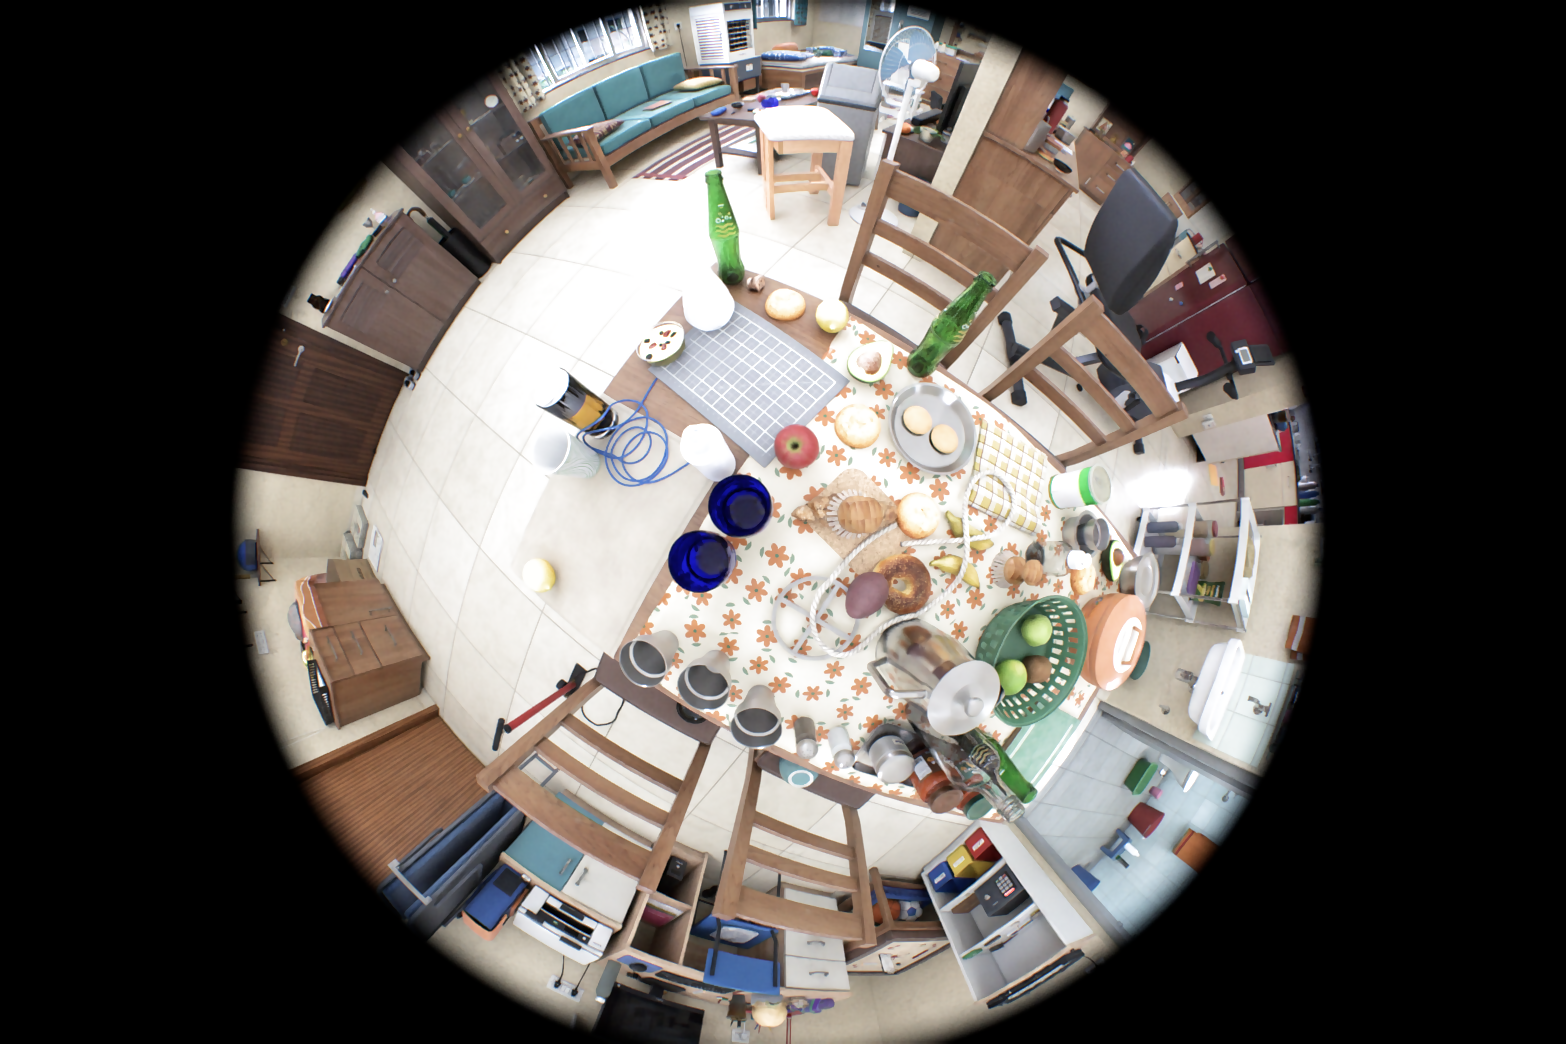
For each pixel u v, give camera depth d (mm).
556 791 1191
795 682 474
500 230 1109
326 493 897
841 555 478
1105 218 361
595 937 468
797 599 479
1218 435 887
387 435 1294
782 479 485
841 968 574
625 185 1341
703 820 1184
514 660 1223
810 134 693
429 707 1147
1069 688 382
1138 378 393
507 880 497
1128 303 479
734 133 1359
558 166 1093
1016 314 1266
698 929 731
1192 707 463
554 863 709
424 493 1265
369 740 594
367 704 694
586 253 1309
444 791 810
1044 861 746
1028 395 1246
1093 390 520
